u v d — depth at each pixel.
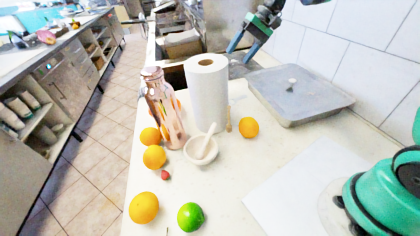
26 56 1.527
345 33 0.527
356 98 0.541
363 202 0.253
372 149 0.455
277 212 0.348
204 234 0.343
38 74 1.411
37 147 1.520
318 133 0.513
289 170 0.415
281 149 0.481
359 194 0.261
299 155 0.444
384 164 0.240
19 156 1.117
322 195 0.337
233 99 0.682
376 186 0.231
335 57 0.579
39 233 1.185
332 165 0.415
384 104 0.469
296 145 0.487
